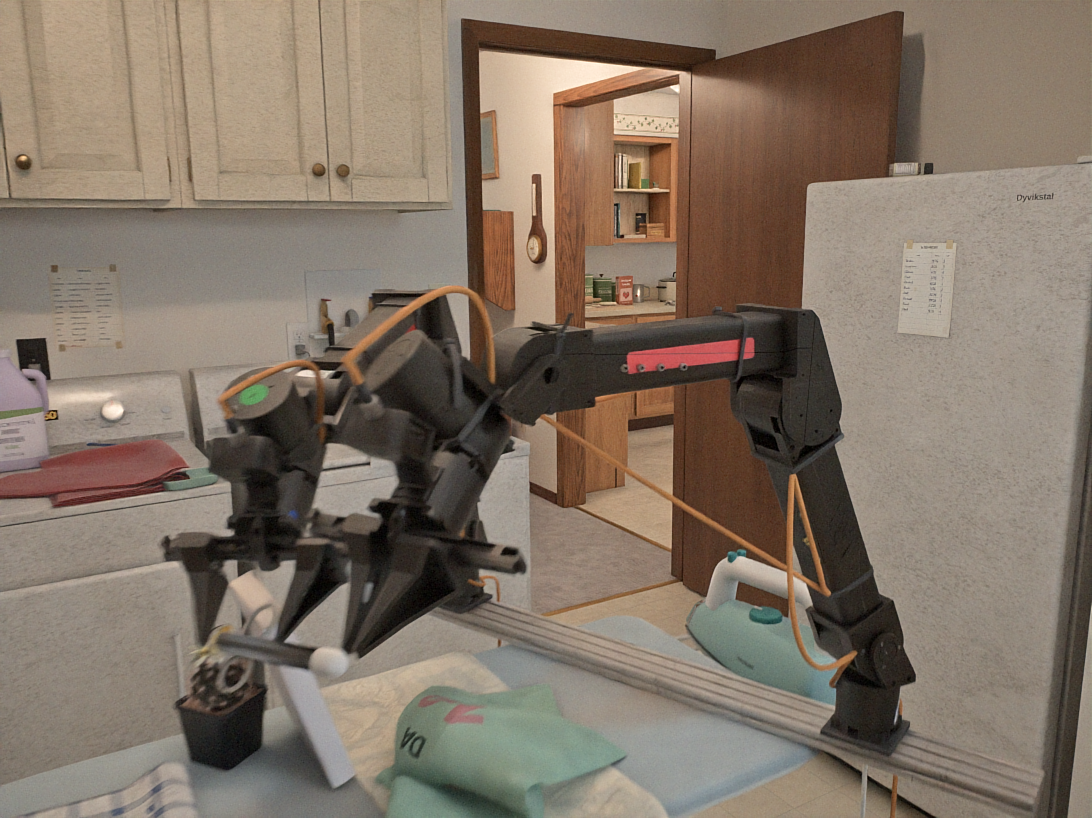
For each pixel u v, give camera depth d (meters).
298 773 0.888
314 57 2.195
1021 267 1.757
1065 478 1.729
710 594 1.178
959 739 1.996
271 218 2.592
